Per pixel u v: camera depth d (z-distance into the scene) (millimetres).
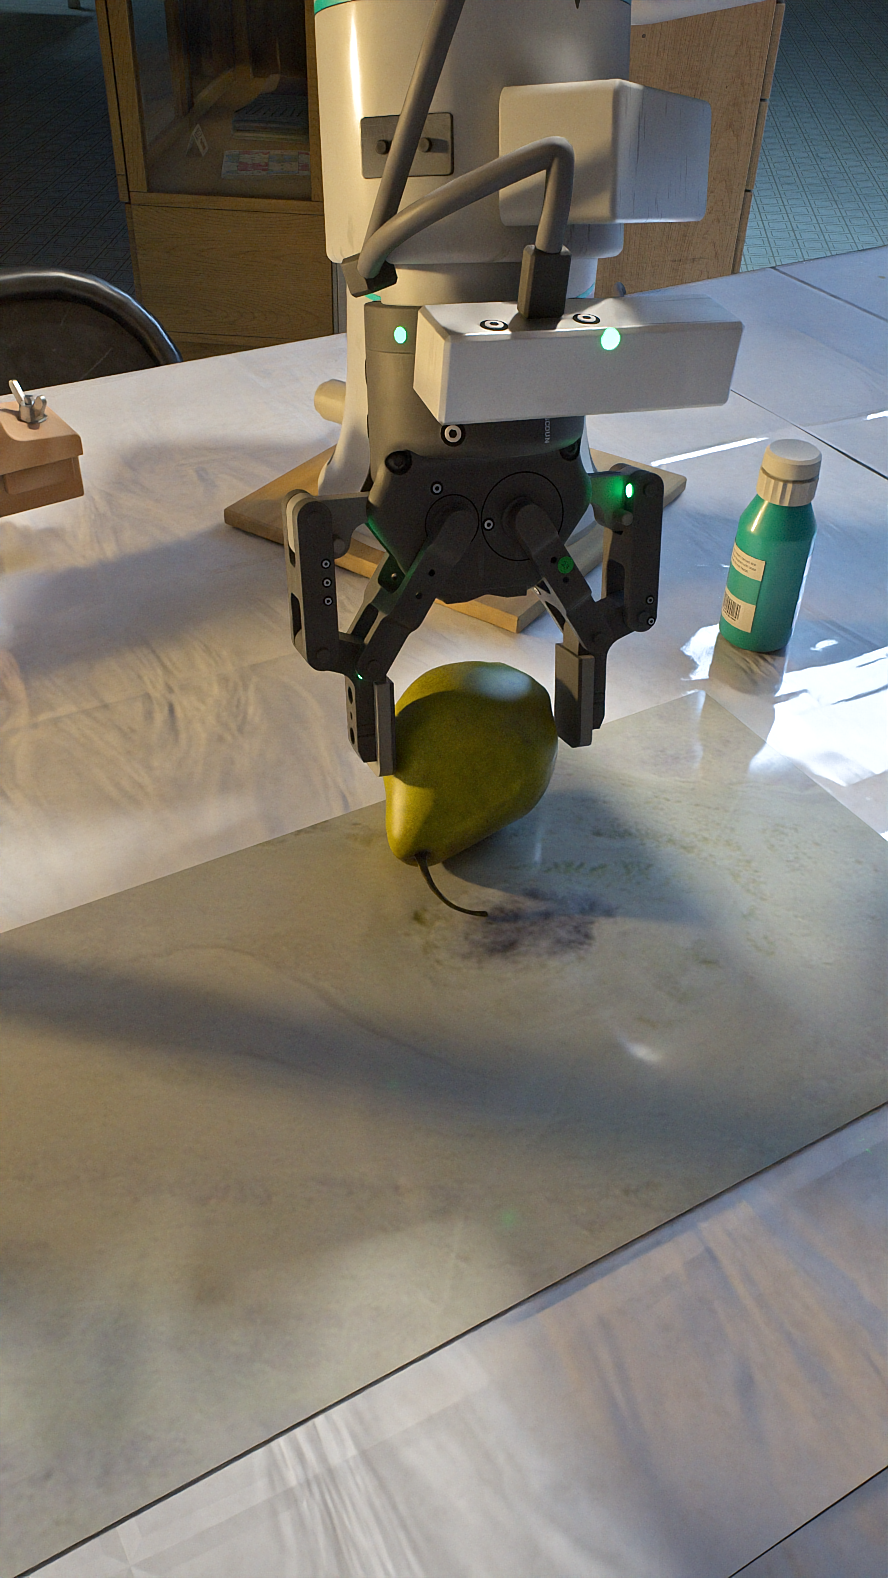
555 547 463
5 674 599
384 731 475
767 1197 399
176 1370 352
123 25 2288
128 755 556
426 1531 324
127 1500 326
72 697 587
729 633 626
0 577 664
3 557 680
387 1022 446
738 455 794
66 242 3332
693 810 536
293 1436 341
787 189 3863
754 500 592
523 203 373
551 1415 346
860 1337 365
